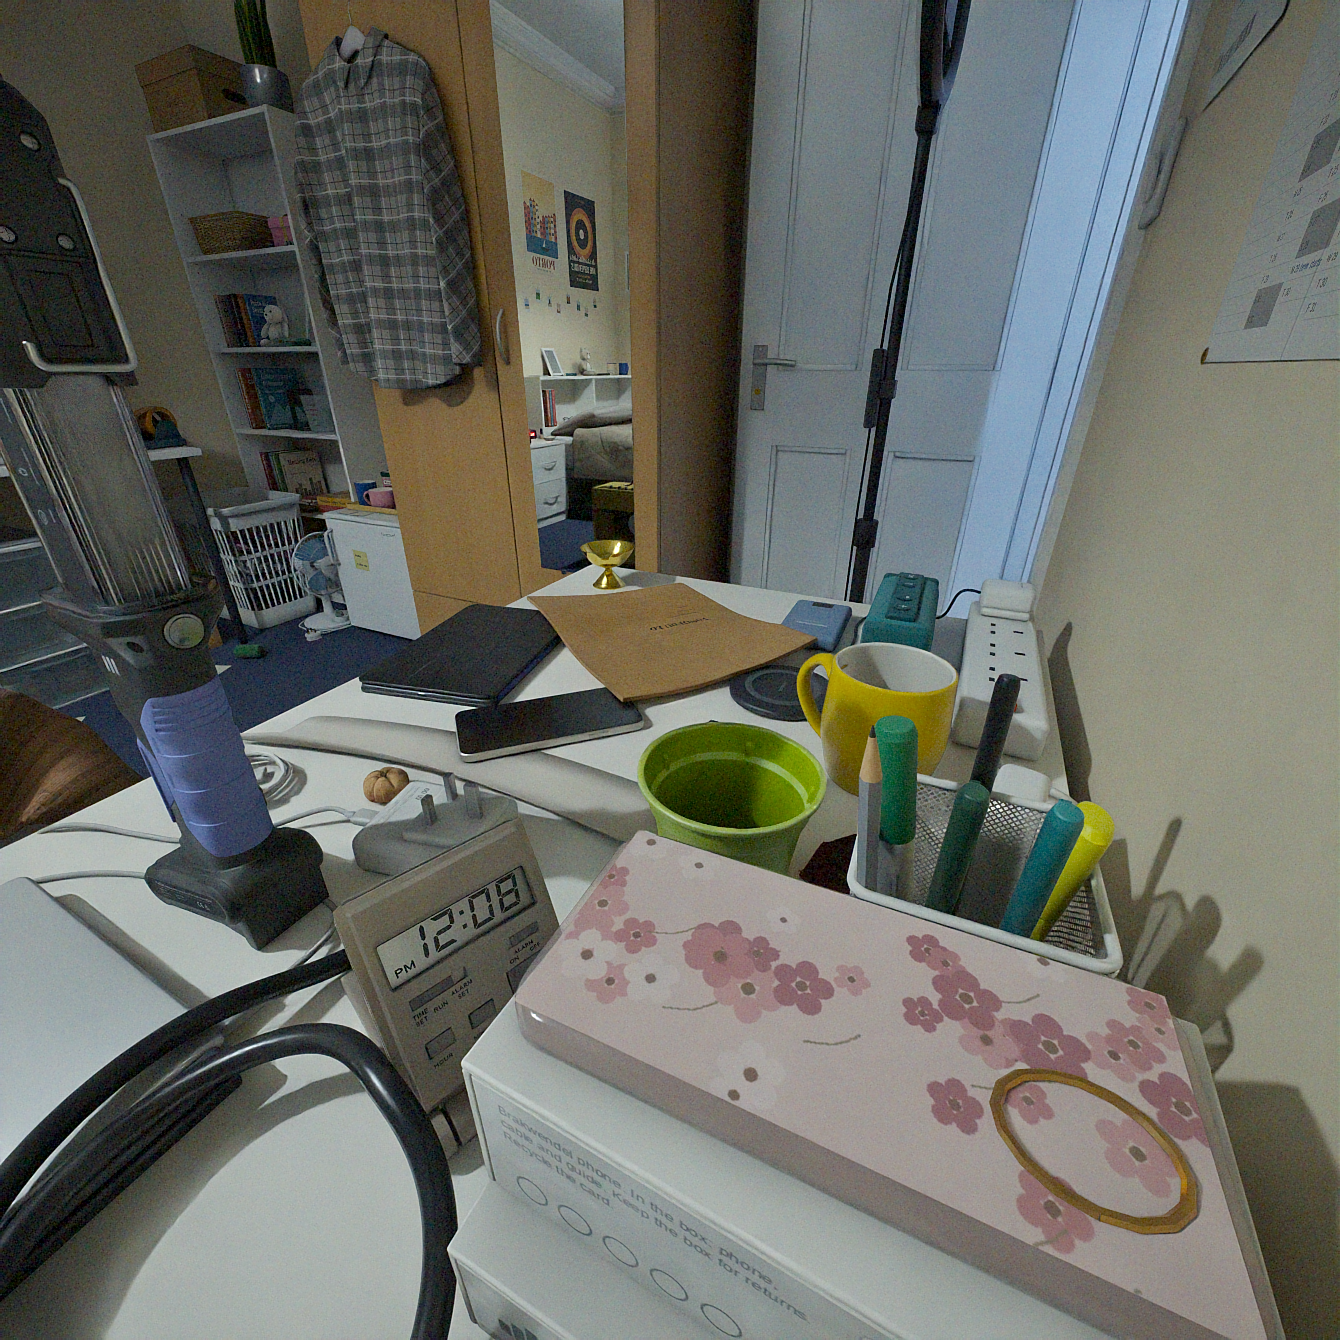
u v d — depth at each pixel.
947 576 1.779
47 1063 0.243
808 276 1.630
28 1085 0.235
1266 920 0.221
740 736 0.346
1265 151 0.393
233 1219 0.213
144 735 0.274
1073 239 1.367
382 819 0.363
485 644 0.625
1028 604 0.614
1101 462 0.698
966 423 1.596
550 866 0.365
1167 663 0.368
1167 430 0.472
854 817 0.405
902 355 1.598
